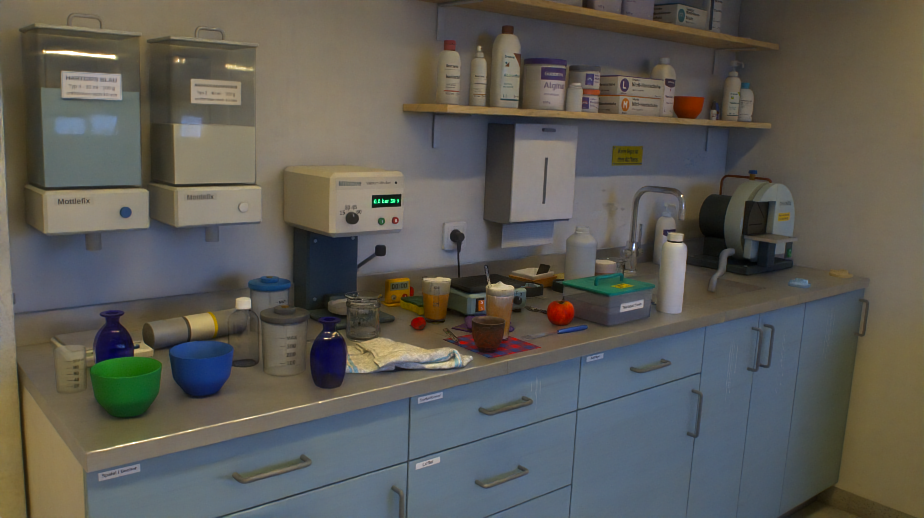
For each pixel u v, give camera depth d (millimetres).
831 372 2743
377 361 1540
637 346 1975
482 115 2337
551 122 2527
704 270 2820
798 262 3003
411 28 2126
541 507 1834
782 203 2839
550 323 1984
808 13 2895
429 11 2155
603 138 2702
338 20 1982
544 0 2152
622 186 2809
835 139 2855
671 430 2139
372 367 1547
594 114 2355
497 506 1736
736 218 2780
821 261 2932
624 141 2776
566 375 1815
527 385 1735
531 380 1741
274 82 1898
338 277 2004
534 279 2352
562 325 1962
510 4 2125
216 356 1442
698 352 2163
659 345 2036
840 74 2822
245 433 1293
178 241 1809
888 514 2802
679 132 2976
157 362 1316
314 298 1965
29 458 1498
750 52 3088
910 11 2622
